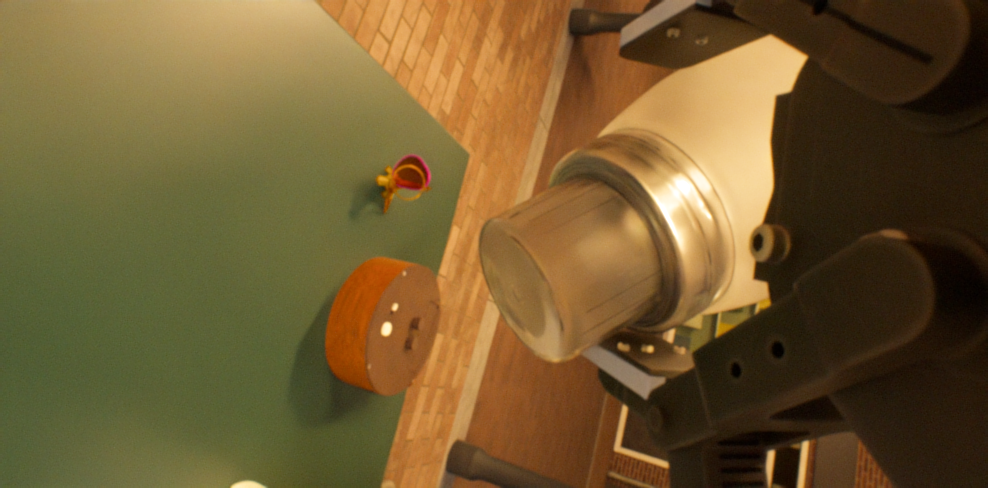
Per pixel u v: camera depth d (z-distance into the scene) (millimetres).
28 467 245
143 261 280
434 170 544
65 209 243
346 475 483
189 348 313
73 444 262
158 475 307
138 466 295
